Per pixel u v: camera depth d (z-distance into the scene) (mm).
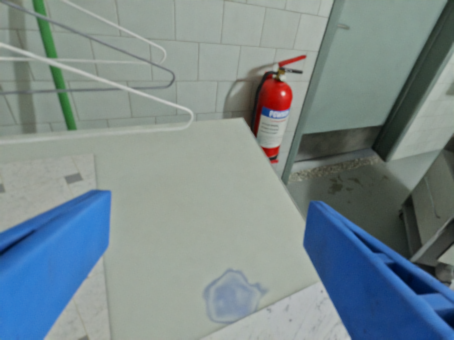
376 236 1757
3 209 396
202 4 907
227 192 544
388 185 2180
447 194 1425
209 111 1189
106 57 866
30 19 720
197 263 426
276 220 529
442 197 1462
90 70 867
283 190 592
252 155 644
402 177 2316
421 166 2532
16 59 307
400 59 1891
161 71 979
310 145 2008
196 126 661
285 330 389
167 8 864
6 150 469
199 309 380
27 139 234
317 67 1325
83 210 52
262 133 1230
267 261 462
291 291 437
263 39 1099
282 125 1234
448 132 2718
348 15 1441
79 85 878
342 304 57
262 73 1201
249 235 488
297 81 1330
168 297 380
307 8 1107
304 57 1125
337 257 62
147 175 517
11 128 857
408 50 1872
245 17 1006
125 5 806
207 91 1123
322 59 1309
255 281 432
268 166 633
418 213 1658
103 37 829
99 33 817
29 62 777
